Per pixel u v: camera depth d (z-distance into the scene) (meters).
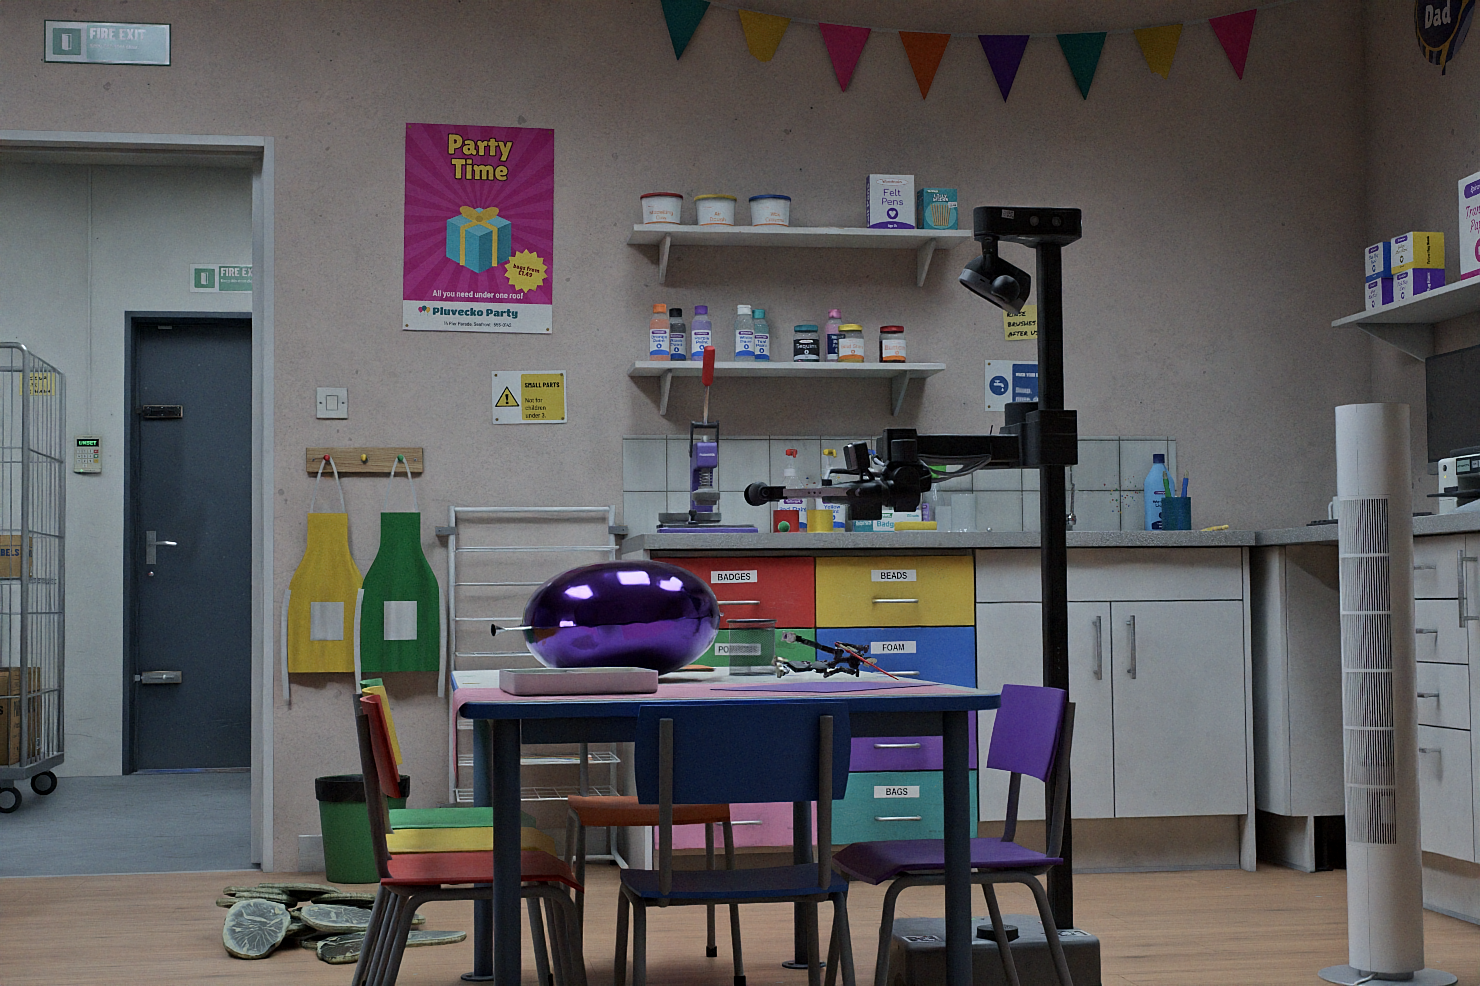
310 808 5.724
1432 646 4.674
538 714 2.812
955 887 2.934
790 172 6.021
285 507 5.755
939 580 5.425
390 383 5.816
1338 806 5.503
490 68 5.904
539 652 3.455
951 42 6.115
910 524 5.471
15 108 5.699
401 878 2.955
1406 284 5.646
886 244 5.981
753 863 5.374
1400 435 3.958
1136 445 6.129
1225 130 6.231
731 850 3.969
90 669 9.071
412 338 5.832
